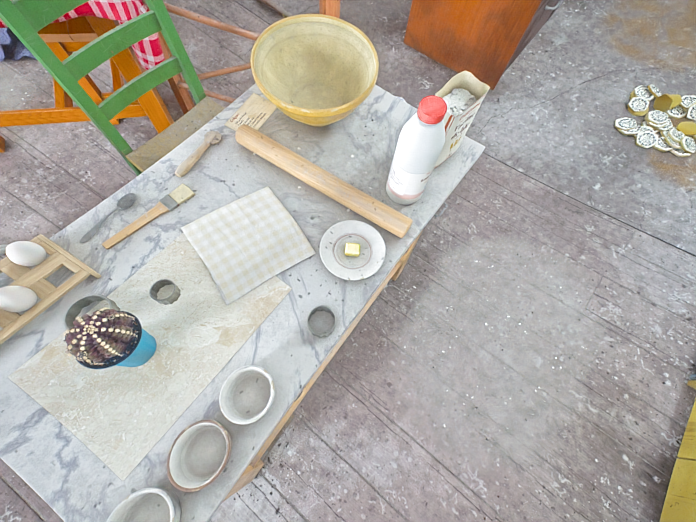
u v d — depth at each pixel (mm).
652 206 1894
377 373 1506
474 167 1960
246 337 732
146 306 750
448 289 1672
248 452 656
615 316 1660
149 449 654
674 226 1851
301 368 713
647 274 1748
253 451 656
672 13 2433
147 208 841
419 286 1671
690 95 2184
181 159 899
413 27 2206
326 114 827
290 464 1370
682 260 1782
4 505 1320
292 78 981
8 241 1676
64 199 1768
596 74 2243
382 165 923
